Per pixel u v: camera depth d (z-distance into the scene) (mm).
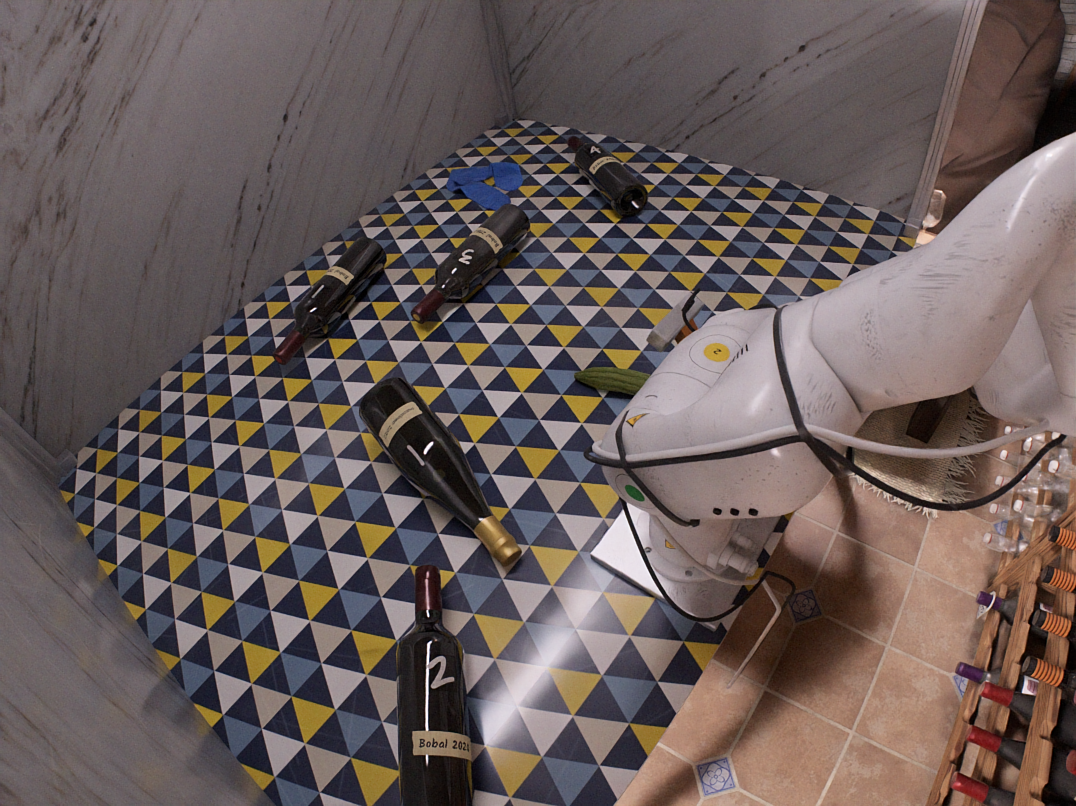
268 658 676
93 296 886
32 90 673
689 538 604
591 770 554
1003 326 254
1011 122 1623
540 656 641
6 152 679
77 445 955
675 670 608
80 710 390
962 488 1399
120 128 806
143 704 512
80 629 527
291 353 975
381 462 849
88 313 889
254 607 724
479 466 821
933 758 1011
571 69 1303
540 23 1257
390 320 1048
